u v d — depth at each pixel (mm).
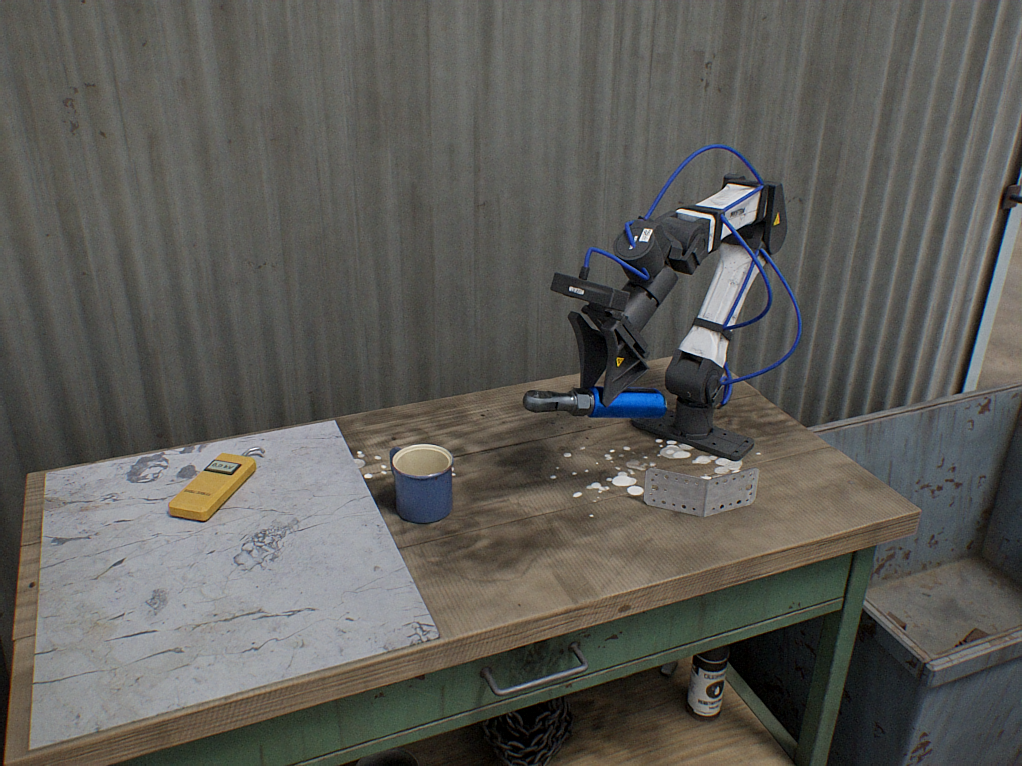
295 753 1173
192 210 1644
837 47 2012
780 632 1912
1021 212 2427
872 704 1673
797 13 1934
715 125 1983
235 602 1192
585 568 1263
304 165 1673
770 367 1490
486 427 1600
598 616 1222
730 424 1618
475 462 1501
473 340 1974
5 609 1833
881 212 2249
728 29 1895
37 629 1146
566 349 2069
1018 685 1662
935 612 2314
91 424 1737
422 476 1310
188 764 1115
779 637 1920
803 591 1431
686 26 1852
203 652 1113
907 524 1395
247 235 1703
